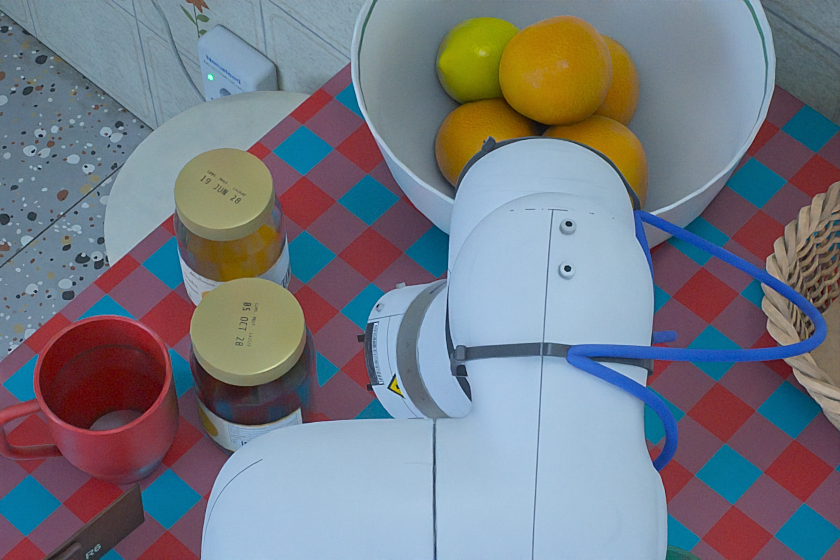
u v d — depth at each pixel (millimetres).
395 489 788
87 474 1321
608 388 793
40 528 1302
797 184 1423
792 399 1339
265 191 1292
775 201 1417
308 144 1448
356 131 1453
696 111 1413
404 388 1091
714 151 1387
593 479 787
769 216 1411
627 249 814
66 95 2416
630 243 818
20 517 1306
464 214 948
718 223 1408
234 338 1248
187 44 2166
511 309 800
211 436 1316
